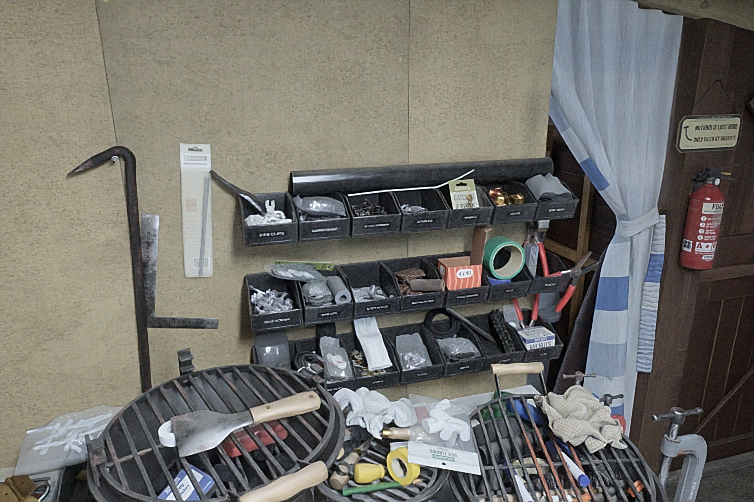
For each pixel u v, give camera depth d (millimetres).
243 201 1110
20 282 1047
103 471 674
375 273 1243
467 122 1214
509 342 1292
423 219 1078
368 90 1131
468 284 1170
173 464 830
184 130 1052
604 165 1856
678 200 1961
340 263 1225
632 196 1982
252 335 1215
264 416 758
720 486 2427
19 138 977
